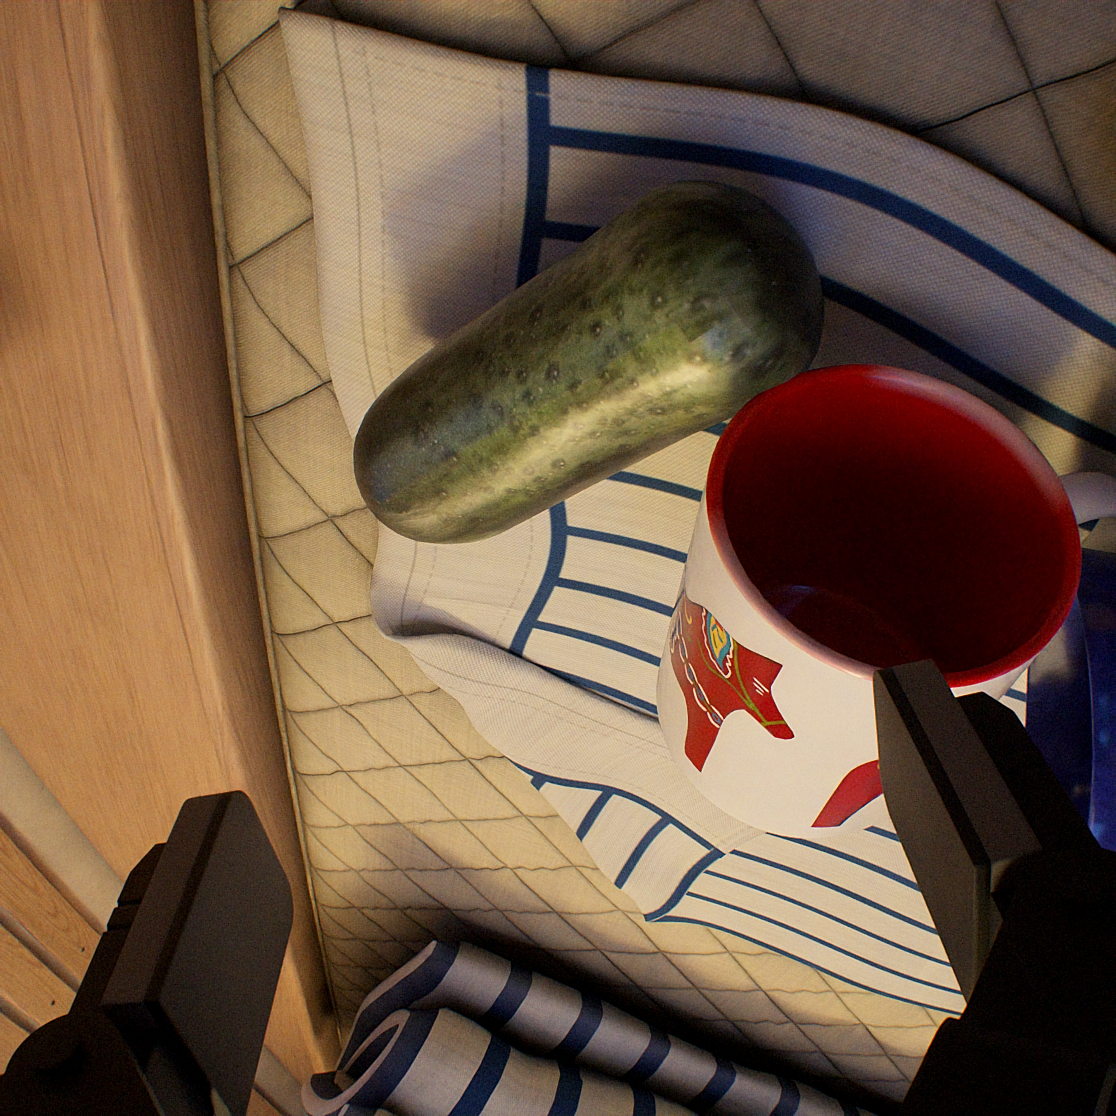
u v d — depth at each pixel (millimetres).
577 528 367
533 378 249
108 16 258
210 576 455
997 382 271
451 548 395
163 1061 99
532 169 270
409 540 400
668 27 239
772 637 209
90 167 293
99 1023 95
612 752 457
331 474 398
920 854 116
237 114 297
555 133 260
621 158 259
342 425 378
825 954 544
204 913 113
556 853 573
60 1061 89
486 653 430
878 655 304
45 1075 89
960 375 273
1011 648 237
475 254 297
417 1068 602
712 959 612
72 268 376
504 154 269
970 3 211
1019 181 235
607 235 236
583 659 421
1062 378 262
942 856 105
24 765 811
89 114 278
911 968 530
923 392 242
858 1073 682
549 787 481
